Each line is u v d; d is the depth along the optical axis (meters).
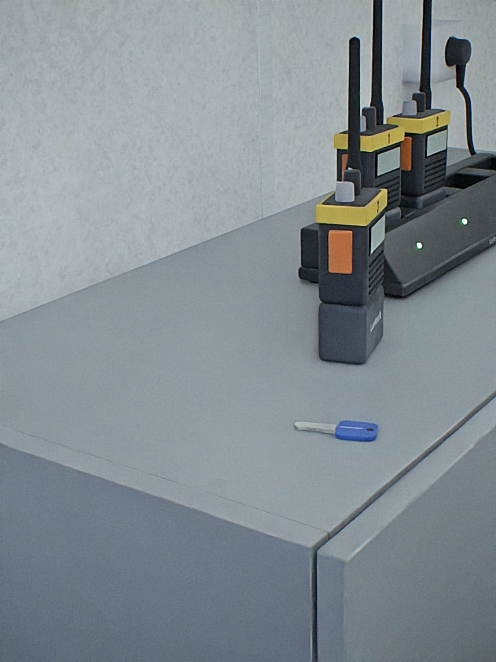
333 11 1.250
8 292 0.912
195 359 0.803
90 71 0.945
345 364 0.786
